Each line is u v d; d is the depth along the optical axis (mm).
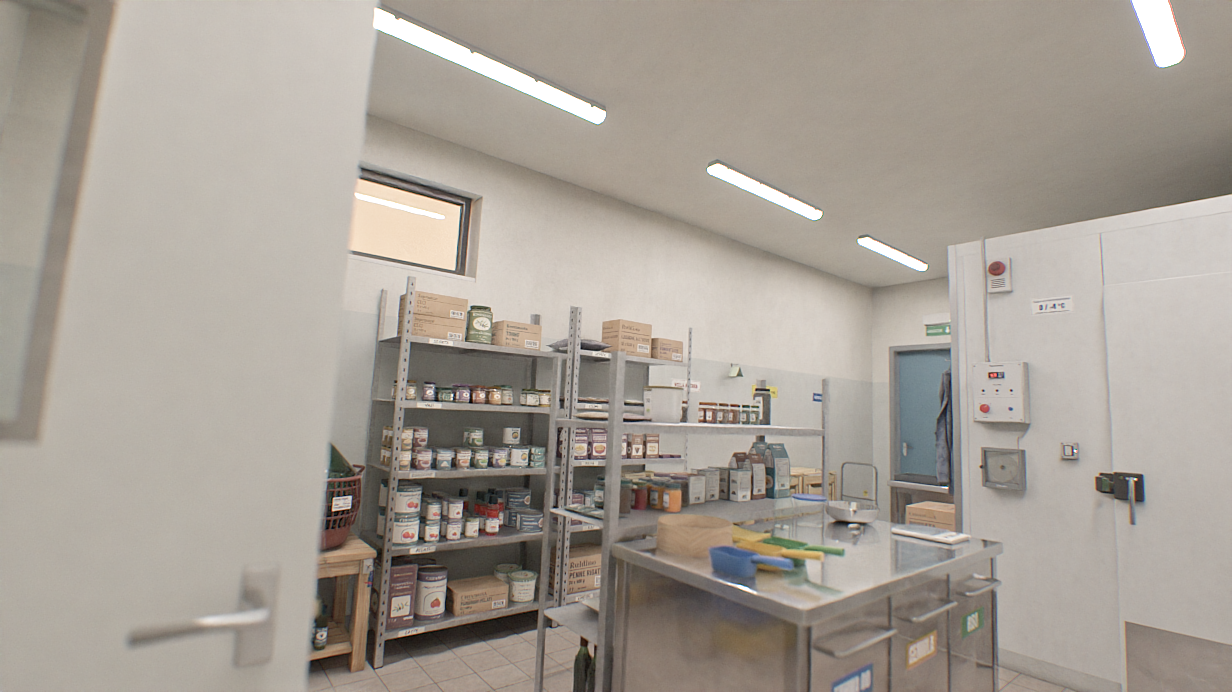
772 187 4102
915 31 2407
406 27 2455
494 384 3739
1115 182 3742
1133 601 2551
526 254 3961
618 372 1869
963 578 1850
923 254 5586
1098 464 2784
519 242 3932
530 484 3838
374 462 3203
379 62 2819
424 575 2929
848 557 1730
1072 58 2513
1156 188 3793
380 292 3316
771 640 1322
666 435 4689
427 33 2512
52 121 2451
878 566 1635
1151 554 2523
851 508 2455
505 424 3770
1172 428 2519
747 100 3017
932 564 1681
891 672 1514
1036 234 3112
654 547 1755
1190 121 2951
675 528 1704
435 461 3079
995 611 2009
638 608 1687
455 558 3490
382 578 2731
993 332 3227
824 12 2326
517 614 3499
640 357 3887
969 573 1884
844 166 3743
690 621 1522
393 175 3497
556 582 3344
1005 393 3058
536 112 3245
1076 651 2759
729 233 5245
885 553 1802
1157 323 2601
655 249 4755
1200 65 2493
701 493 2422
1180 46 2313
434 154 3583
